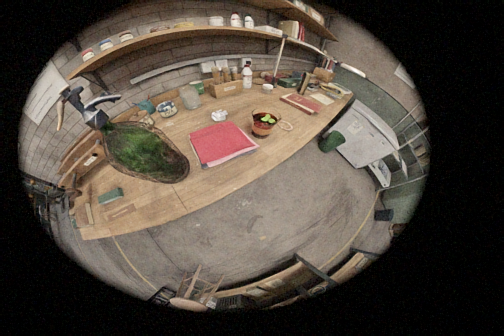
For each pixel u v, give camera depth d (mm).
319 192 920
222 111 469
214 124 421
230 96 551
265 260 528
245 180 286
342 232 498
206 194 271
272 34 264
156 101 556
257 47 485
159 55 324
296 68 841
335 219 656
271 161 312
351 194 779
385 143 416
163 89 531
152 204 254
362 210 567
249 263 525
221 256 614
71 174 185
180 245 698
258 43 450
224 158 309
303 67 858
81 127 331
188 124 436
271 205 934
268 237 719
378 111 524
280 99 499
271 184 1070
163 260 526
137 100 489
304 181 1034
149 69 371
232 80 499
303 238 626
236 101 514
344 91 633
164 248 651
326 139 1094
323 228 635
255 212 911
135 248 576
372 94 480
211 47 401
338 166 1056
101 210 217
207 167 304
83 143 238
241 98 530
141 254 529
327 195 873
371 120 511
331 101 523
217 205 989
